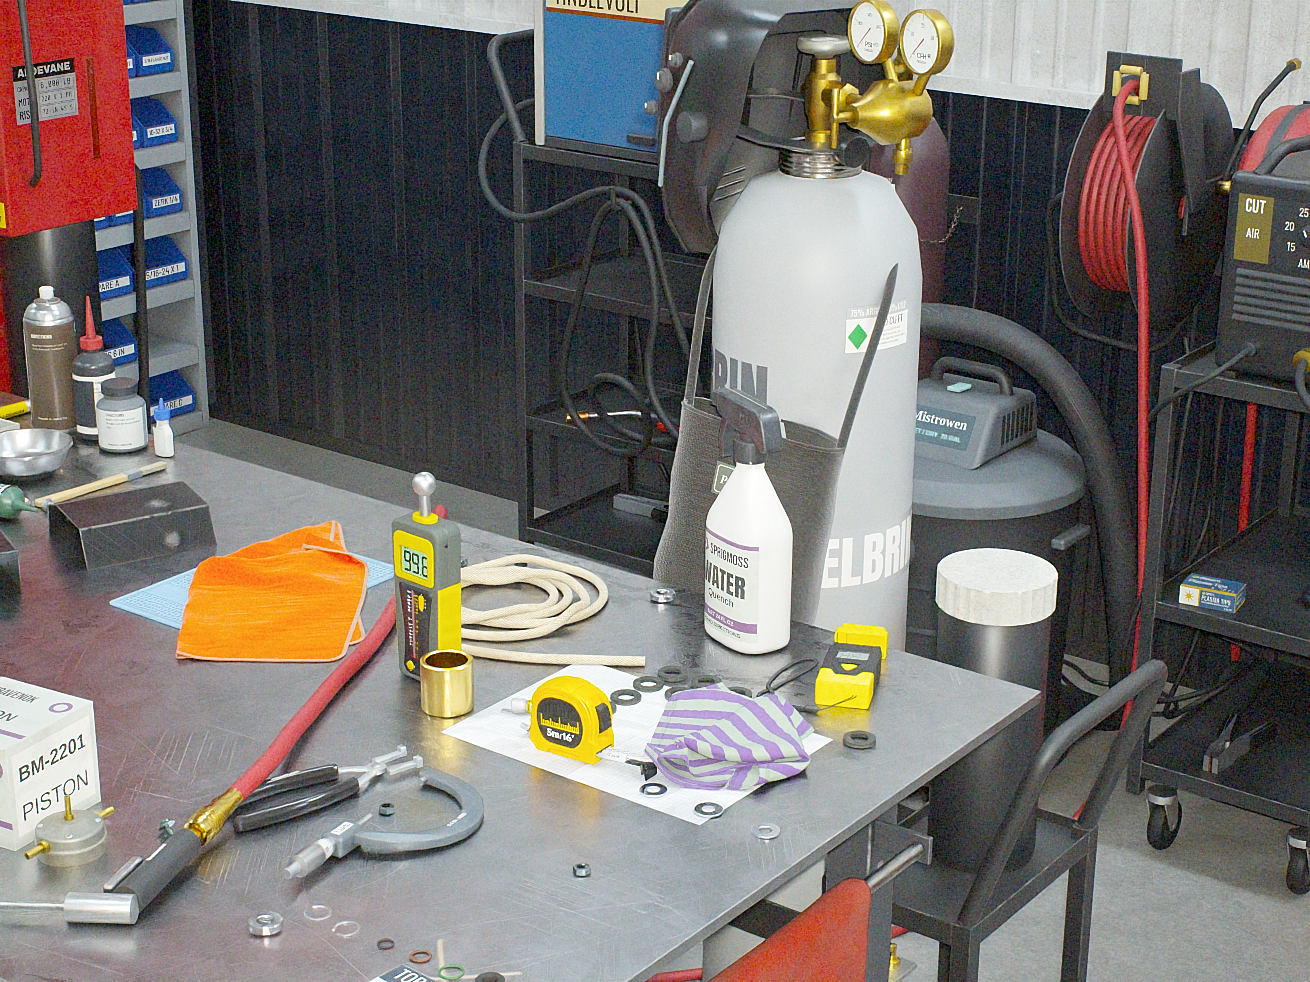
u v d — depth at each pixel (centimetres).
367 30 524.6
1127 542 380.2
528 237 449.1
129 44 544.2
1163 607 359.7
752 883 186.5
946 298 450.6
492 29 499.6
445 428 544.1
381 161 533.4
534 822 196.1
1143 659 364.3
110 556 250.9
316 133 543.8
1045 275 435.6
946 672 226.1
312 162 547.2
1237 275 343.7
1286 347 342.0
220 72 558.1
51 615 237.9
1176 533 433.7
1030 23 423.4
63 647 230.2
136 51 559.0
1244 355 342.3
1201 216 388.5
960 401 379.1
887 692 221.6
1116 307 402.7
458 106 514.4
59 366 291.0
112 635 233.2
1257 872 371.5
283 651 229.2
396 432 554.6
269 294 567.8
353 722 214.4
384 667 226.2
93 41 364.6
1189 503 430.4
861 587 253.3
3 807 189.8
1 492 268.0
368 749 209.1
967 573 251.6
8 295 372.9
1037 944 349.9
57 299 291.4
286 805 195.7
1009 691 222.1
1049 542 377.9
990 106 433.4
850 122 232.9
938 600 253.5
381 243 540.5
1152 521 356.7
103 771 204.5
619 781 203.3
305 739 210.9
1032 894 255.7
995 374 381.9
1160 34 409.0
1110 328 428.5
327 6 527.7
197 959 175.0
